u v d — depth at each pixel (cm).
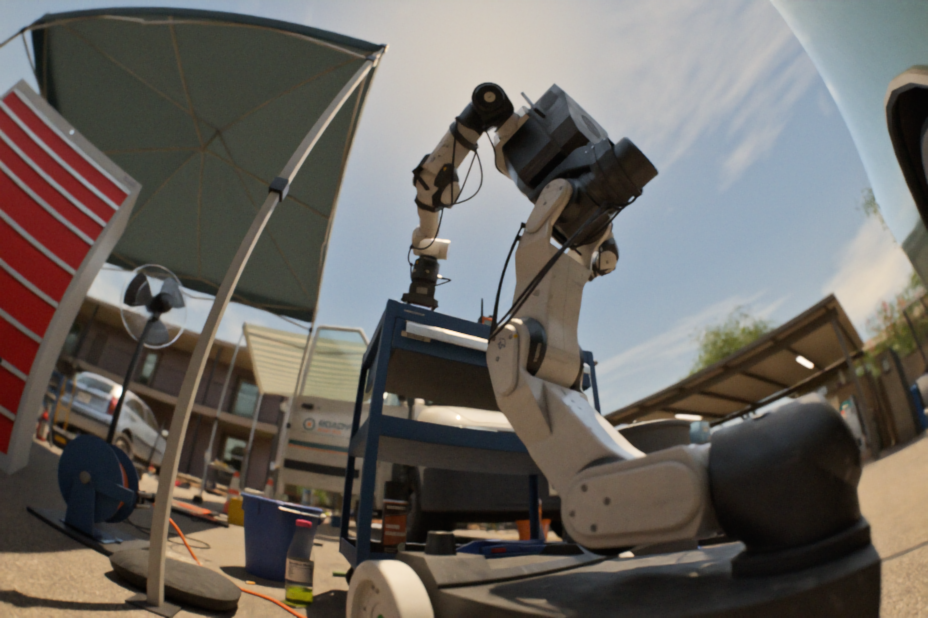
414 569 42.8
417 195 99.9
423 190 98.1
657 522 32.6
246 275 342.9
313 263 326.8
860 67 35.4
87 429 337.2
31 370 54.2
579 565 53.9
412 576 38.8
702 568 33.3
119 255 280.2
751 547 26.3
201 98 202.1
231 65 168.8
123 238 277.1
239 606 46.6
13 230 50.0
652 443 128.4
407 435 84.7
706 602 19.9
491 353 69.3
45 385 73.5
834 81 56.0
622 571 43.8
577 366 69.8
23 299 54.5
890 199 73.1
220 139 263.1
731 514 28.6
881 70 28.2
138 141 207.7
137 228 277.6
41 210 61.9
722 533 157.6
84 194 80.8
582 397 68.5
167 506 40.3
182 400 50.5
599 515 38.7
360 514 69.5
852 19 24.7
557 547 63.4
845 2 22.5
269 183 272.9
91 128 162.1
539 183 89.0
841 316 450.6
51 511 35.5
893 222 84.7
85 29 89.2
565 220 74.7
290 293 366.8
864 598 9.7
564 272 74.0
